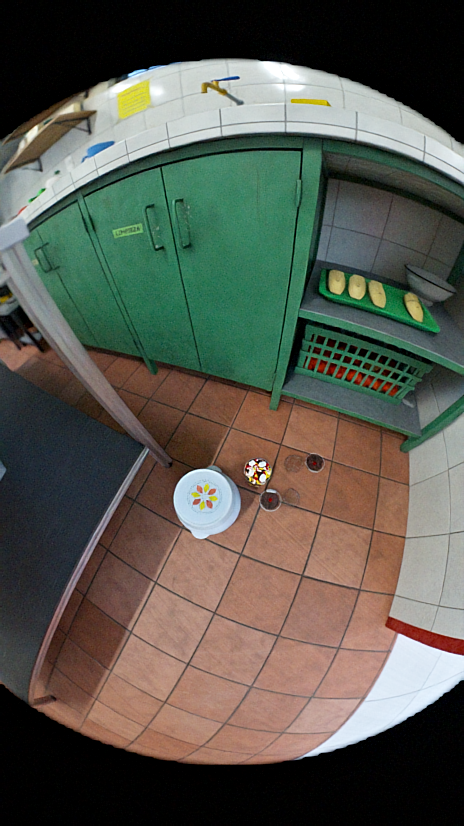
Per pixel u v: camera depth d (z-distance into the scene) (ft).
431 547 1.213
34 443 1.747
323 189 1.457
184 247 1.253
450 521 1.135
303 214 0.878
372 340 2.825
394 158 0.374
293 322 1.560
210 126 0.495
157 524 1.973
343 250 2.036
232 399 2.855
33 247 1.628
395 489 1.974
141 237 1.329
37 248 1.586
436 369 1.952
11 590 0.877
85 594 1.490
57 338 0.740
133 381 3.181
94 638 1.195
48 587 0.979
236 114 0.408
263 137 0.543
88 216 1.195
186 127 0.508
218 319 1.831
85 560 1.229
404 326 1.327
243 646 1.245
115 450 1.676
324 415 2.627
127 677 0.959
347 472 2.170
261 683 0.976
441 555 1.050
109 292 2.009
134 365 3.409
